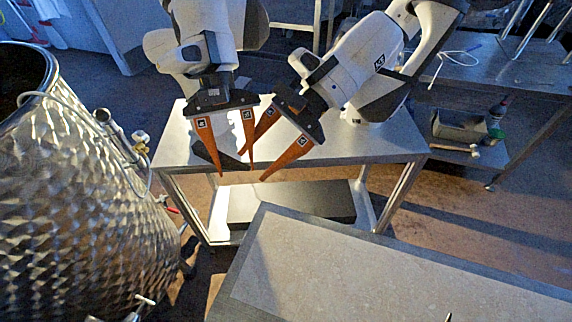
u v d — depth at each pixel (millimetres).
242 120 448
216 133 1001
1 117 896
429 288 595
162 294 1122
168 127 1056
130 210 868
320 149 945
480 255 1491
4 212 525
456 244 1538
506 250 1505
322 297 590
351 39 425
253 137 457
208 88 374
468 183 1825
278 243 679
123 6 2607
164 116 2449
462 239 1557
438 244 1542
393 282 606
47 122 579
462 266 627
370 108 511
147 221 972
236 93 438
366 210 1545
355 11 1712
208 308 1358
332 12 1738
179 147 977
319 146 955
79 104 732
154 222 1027
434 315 559
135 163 849
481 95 2497
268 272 631
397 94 492
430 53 476
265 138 993
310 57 416
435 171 1905
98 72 3047
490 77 1301
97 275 784
